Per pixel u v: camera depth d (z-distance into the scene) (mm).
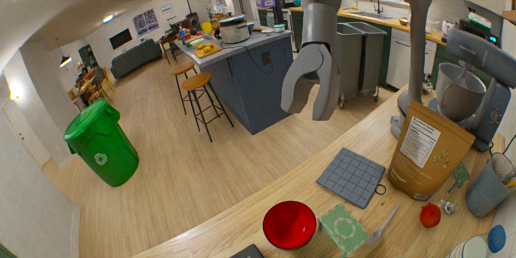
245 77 1678
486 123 358
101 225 1389
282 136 1982
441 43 1278
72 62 4351
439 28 1547
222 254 390
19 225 431
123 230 1355
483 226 235
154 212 1500
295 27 3276
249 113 1894
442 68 511
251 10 3932
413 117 338
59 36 2441
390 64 2043
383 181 455
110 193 1721
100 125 1444
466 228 264
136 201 1611
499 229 117
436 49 1403
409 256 289
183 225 1385
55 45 2831
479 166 365
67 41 3649
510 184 166
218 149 1997
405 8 1832
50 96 1924
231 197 1542
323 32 301
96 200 1652
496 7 546
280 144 1904
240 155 1883
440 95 492
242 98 1765
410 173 374
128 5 4876
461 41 336
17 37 659
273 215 414
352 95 2046
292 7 3167
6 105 1303
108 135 1561
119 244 1237
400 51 1819
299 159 1725
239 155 1885
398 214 375
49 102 1870
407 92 496
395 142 541
